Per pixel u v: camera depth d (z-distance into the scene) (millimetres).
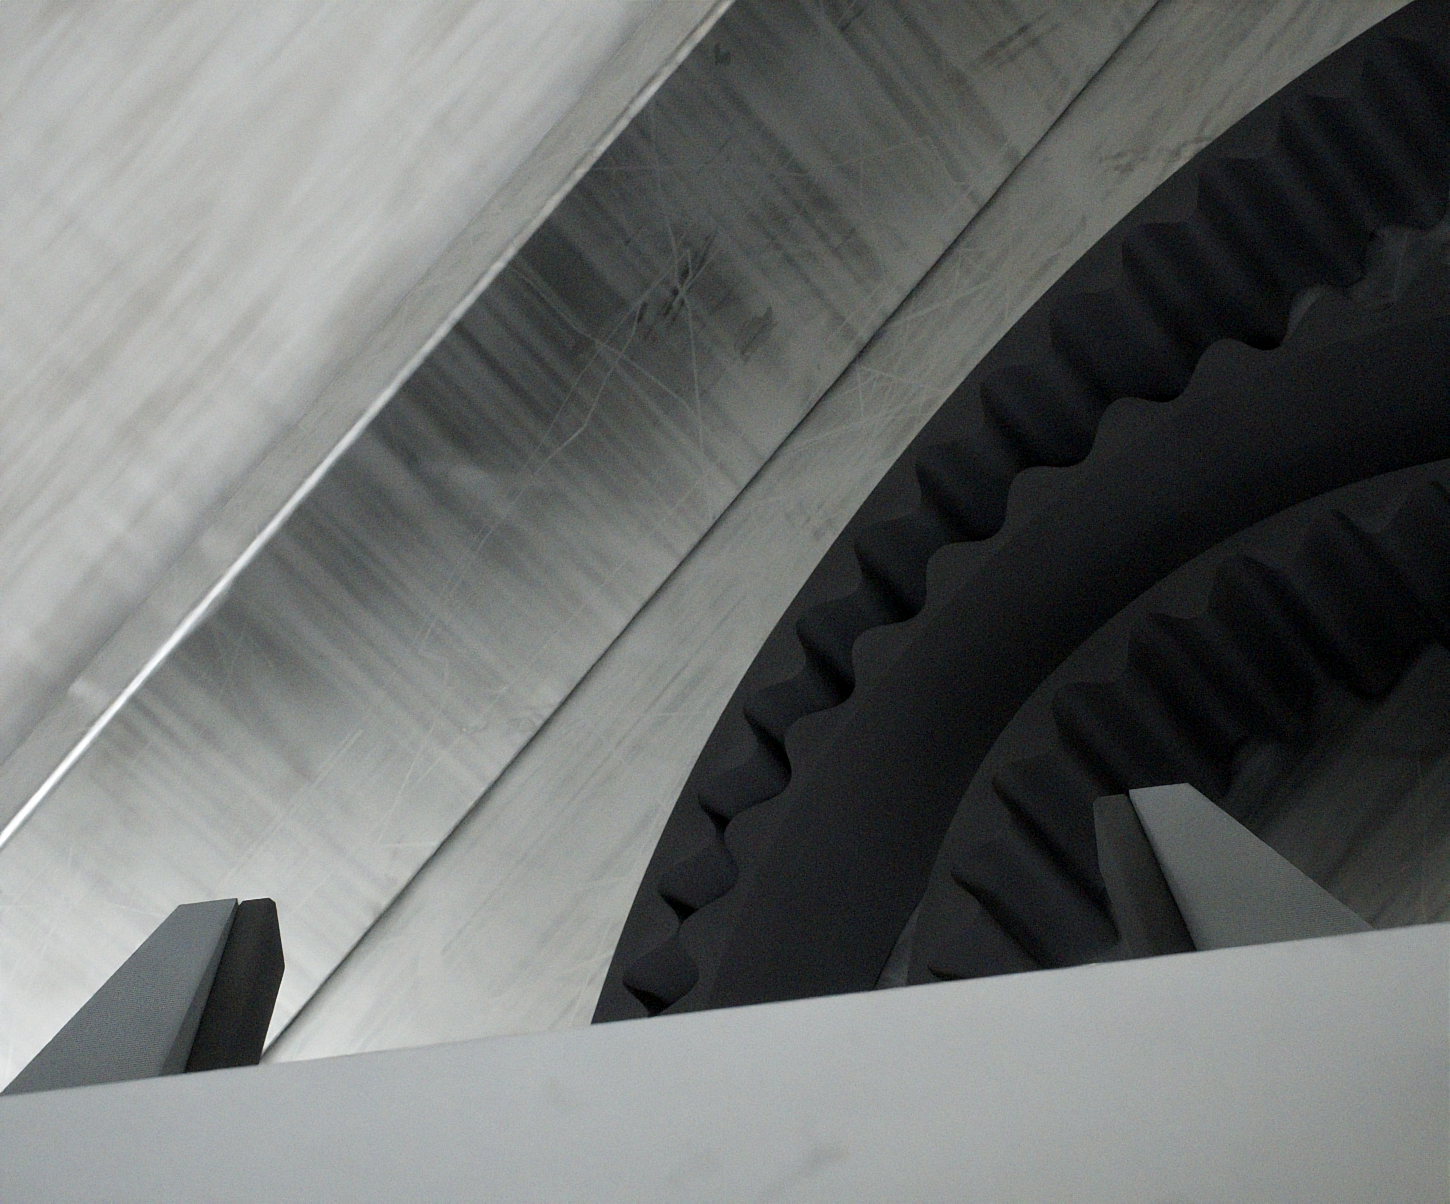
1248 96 590
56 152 536
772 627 583
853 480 591
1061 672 507
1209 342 562
